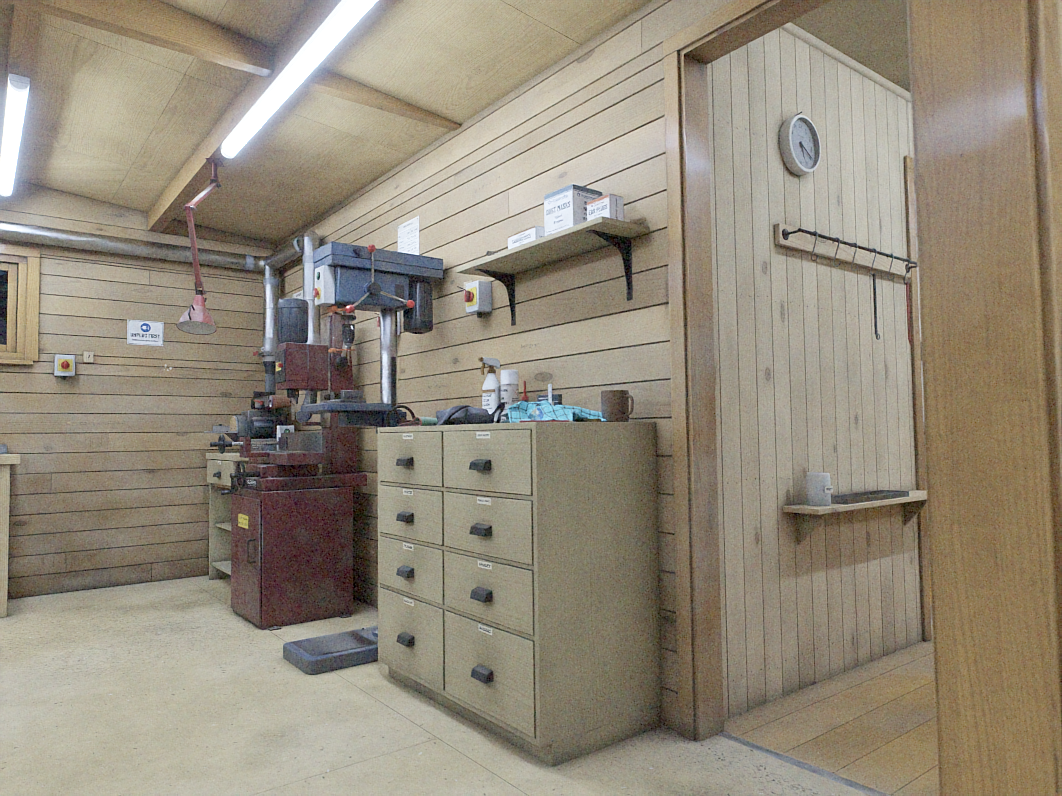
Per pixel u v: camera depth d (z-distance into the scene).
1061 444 0.712
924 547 2.984
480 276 2.963
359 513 3.838
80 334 4.251
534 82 2.700
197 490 4.602
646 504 2.145
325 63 2.702
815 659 2.489
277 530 3.337
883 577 2.799
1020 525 0.726
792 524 2.443
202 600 3.891
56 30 2.604
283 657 2.842
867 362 2.800
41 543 4.089
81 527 4.210
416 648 2.377
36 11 2.313
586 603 1.983
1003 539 0.738
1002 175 0.745
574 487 1.976
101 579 4.259
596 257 2.411
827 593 2.555
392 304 2.991
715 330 2.239
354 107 3.018
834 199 2.707
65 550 4.157
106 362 4.326
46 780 1.849
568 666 1.934
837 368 2.664
